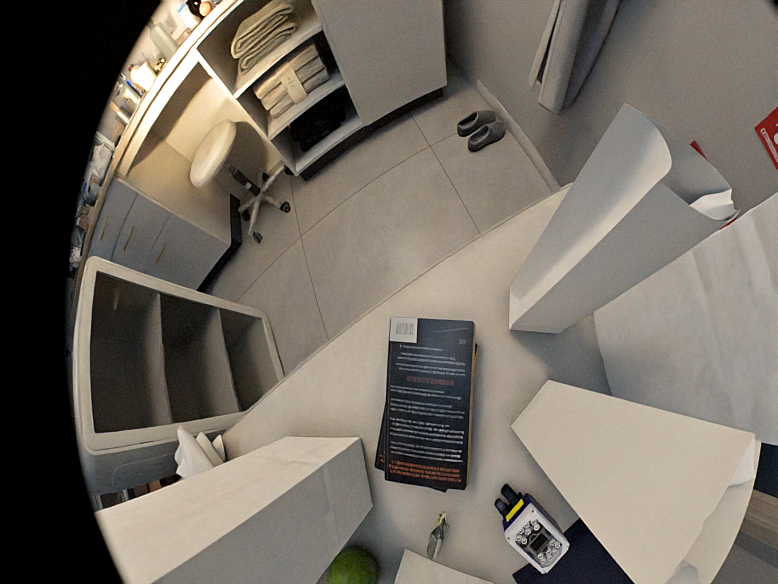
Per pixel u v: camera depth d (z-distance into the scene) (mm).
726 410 111
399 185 1016
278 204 916
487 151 1047
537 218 325
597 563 234
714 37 158
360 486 246
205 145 505
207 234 708
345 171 1031
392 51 703
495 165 1036
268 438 272
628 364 235
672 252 84
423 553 254
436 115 1082
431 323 249
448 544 257
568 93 591
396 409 240
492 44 785
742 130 213
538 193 1018
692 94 282
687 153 65
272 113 641
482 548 257
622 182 90
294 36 462
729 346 104
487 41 797
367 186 1016
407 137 1059
